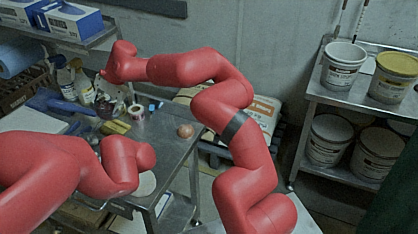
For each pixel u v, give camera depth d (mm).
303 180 2184
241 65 2328
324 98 1534
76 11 1067
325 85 1583
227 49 2291
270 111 2131
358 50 1542
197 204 1730
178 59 692
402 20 1708
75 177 440
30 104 1460
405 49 1774
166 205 1698
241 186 613
